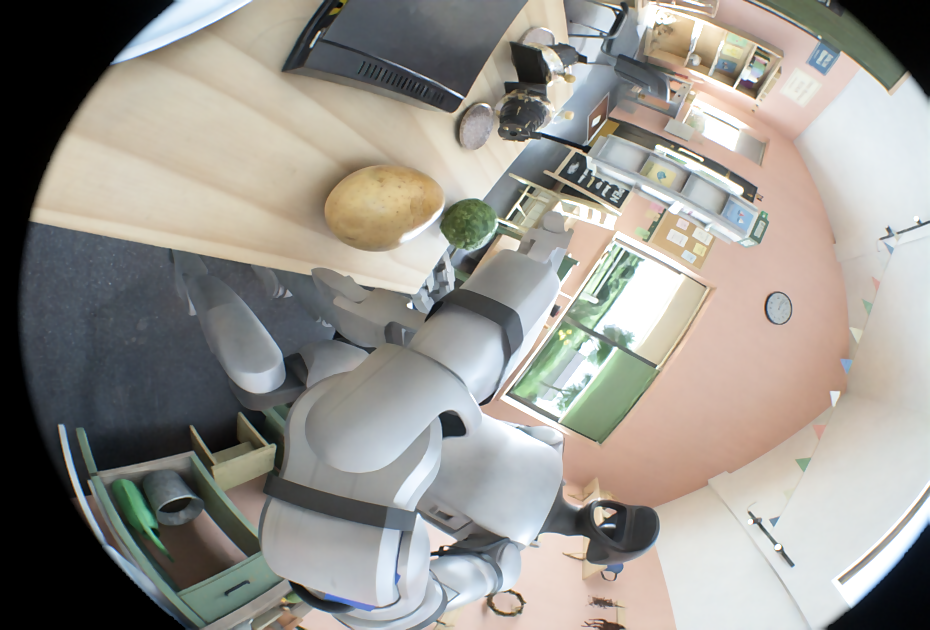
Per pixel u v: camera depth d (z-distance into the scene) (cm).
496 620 75.7
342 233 16.5
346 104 12.7
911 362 93.7
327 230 18.9
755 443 237.9
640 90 255.1
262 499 91.6
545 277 13.8
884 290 143.7
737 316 256.2
